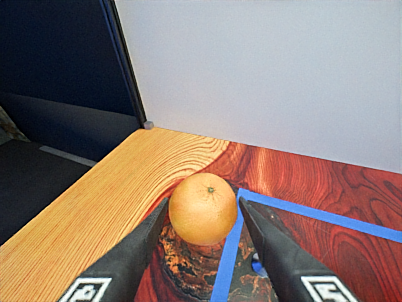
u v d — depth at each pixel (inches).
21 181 78.27
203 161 30.39
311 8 19.30
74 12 41.10
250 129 31.16
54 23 45.22
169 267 18.38
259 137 31.46
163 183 27.10
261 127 30.13
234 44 24.15
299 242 19.59
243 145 33.17
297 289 3.01
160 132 38.05
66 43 47.67
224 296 16.33
